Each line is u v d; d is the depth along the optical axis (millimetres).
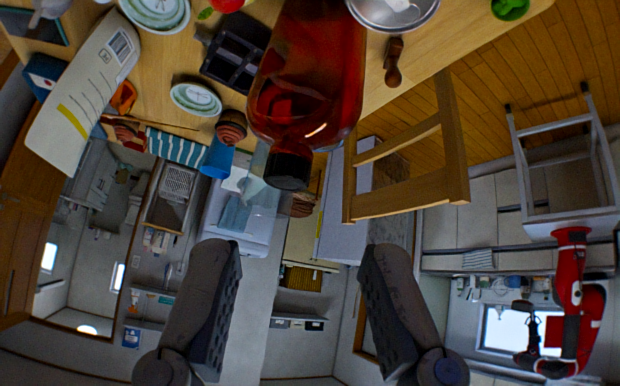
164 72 371
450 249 1768
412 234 2892
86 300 3080
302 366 2937
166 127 562
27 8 208
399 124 1518
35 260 1520
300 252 2867
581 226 785
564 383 940
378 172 1631
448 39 241
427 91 1192
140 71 370
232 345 2318
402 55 282
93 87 242
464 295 1986
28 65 290
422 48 264
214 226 1911
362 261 75
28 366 1238
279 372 2782
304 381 2819
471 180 1761
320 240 1756
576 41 628
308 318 2835
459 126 484
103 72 249
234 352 2311
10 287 1176
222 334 54
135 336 1799
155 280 2107
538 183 1290
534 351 1121
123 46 264
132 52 288
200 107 445
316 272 2935
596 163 932
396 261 66
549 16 599
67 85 206
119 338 1826
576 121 803
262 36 273
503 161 1572
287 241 2815
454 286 2104
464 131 1428
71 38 284
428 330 50
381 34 259
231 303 62
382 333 57
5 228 1092
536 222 875
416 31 243
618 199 604
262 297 2575
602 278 850
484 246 1534
